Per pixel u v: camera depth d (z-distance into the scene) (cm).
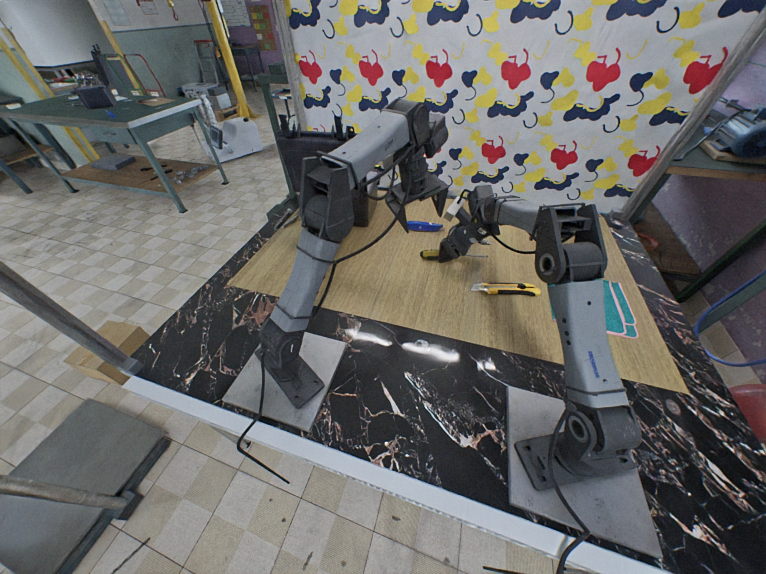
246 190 294.3
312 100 110.3
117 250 226.6
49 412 135.0
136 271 207.2
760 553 41.3
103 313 178.9
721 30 68.9
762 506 45.1
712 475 48.1
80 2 471.7
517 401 56.6
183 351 69.4
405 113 48.0
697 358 63.5
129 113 222.7
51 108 244.7
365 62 96.1
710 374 60.7
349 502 106.7
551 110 89.7
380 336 70.6
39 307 49.2
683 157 127.4
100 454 113.7
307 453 52.9
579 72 81.7
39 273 209.4
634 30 73.1
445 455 51.6
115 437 118.1
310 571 94.0
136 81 498.5
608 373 41.8
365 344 69.1
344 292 81.7
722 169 119.4
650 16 70.7
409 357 66.1
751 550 41.6
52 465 111.5
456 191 118.2
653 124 84.6
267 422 56.8
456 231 79.6
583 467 44.4
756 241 134.6
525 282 82.1
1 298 191.8
